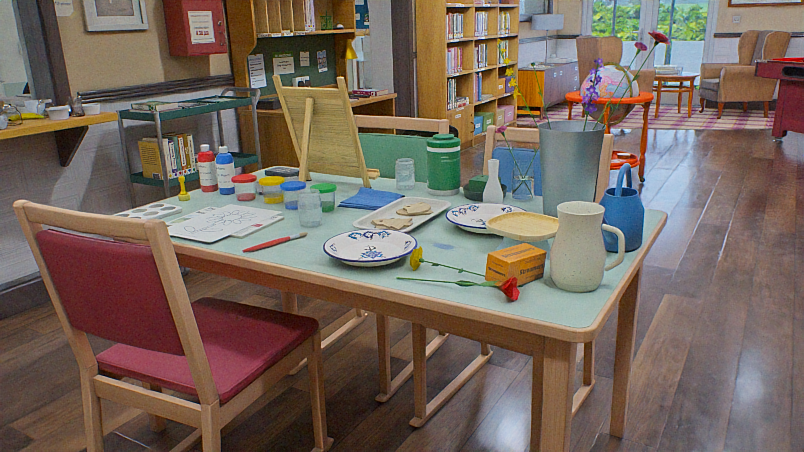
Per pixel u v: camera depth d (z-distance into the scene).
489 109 7.021
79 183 3.246
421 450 2.000
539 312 1.243
